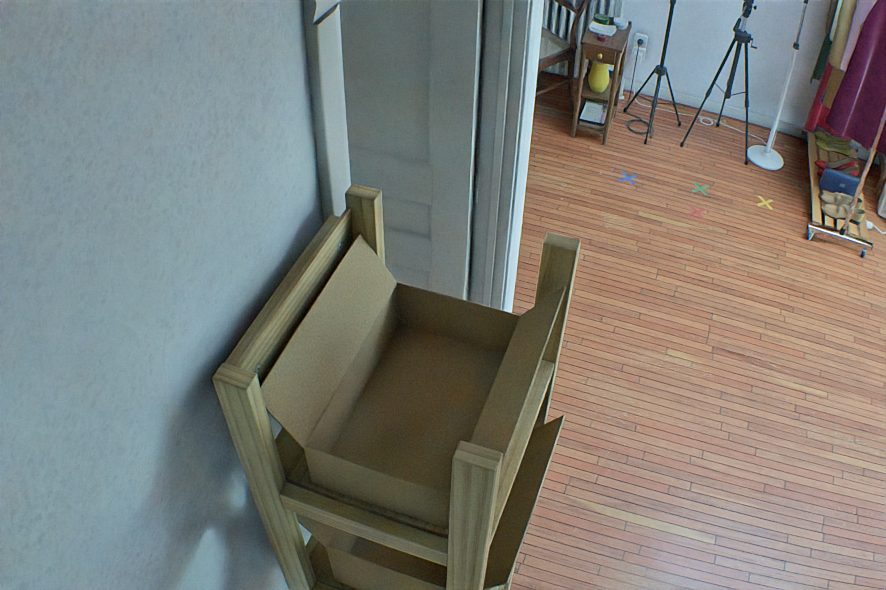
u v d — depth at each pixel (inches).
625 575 98.45
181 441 29.49
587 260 141.41
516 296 134.52
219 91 25.66
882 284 139.69
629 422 116.28
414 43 72.56
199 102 24.69
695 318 131.84
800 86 166.94
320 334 33.26
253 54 27.03
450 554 31.07
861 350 127.14
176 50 22.49
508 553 35.60
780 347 127.43
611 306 133.37
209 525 33.60
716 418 116.85
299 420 31.35
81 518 23.57
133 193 22.64
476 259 92.39
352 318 35.05
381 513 32.54
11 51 15.54
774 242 147.05
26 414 19.87
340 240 35.89
